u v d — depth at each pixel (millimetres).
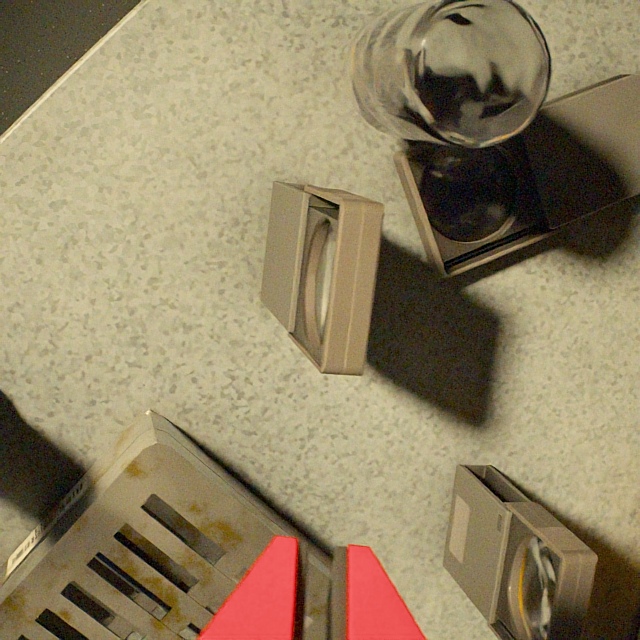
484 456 394
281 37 346
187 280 356
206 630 146
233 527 342
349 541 389
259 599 156
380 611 157
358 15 350
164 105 343
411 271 373
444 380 384
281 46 347
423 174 356
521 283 382
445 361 382
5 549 362
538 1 362
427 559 398
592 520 410
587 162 364
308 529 385
